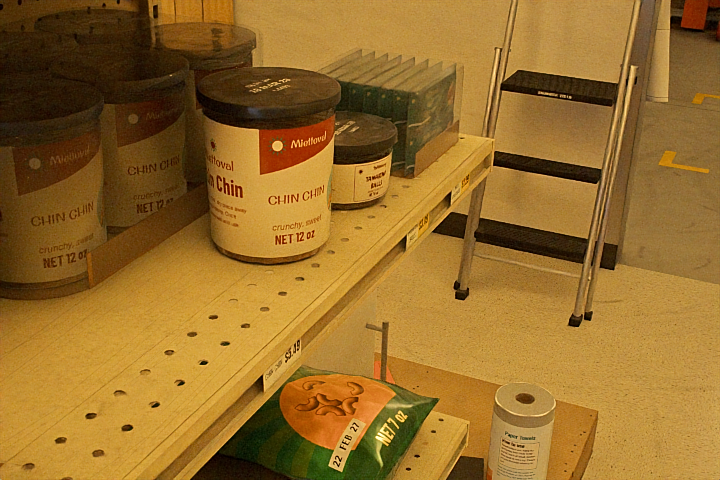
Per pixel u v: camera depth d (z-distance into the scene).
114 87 0.728
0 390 0.585
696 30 7.035
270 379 0.645
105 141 0.750
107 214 0.778
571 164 3.152
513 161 3.159
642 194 4.171
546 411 1.998
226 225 0.740
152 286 0.710
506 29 3.164
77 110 0.656
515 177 3.531
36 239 0.678
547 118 3.398
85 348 0.631
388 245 0.797
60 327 0.654
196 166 0.866
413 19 3.469
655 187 4.249
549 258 3.578
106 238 0.740
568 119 3.368
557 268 3.506
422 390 2.555
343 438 1.029
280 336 0.652
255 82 0.737
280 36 3.718
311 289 0.713
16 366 0.610
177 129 0.779
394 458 1.043
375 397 1.090
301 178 0.720
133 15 0.928
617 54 3.217
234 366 0.617
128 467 0.524
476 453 2.321
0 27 0.861
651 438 2.602
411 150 0.917
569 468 2.280
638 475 2.460
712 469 2.490
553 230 3.546
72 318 0.665
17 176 0.655
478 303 3.252
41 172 0.659
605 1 3.170
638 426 2.649
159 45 0.828
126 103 0.739
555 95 3.089
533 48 3.327
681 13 7.025
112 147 0.752
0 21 0.947
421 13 3.448
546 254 3.589
